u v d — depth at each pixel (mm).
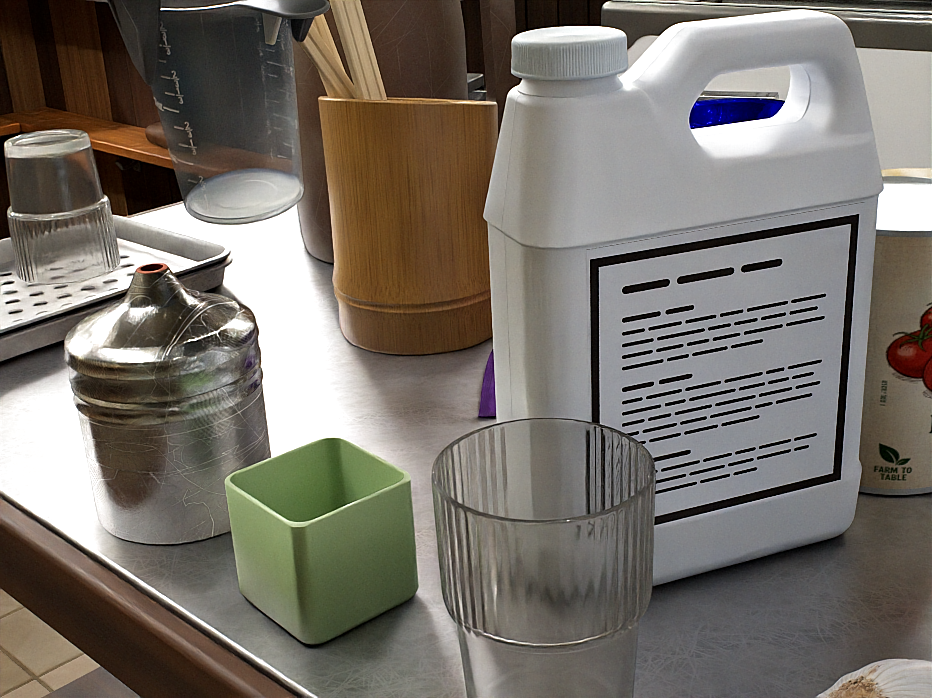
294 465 474
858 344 451
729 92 1730
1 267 841
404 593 459
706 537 455
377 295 671
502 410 448
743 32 408
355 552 438
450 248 662
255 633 450
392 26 764
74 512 539
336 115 647
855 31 1764
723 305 423
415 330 675
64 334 723
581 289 402
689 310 419
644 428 429
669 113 402
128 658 484
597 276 402
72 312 724
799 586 460
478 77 1841
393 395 635
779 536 469
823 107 432
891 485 514
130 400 484
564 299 401
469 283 674
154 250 855
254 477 463
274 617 451
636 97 394
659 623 443
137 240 869
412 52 773
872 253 442
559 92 390
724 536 458
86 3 2649
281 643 444
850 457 469
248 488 463
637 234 401
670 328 419
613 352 414
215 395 493
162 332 489
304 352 694
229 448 506
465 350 685
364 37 634
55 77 2846
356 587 442
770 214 417
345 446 478
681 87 402
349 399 633
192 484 501
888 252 479
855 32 1765
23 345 705
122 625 478
